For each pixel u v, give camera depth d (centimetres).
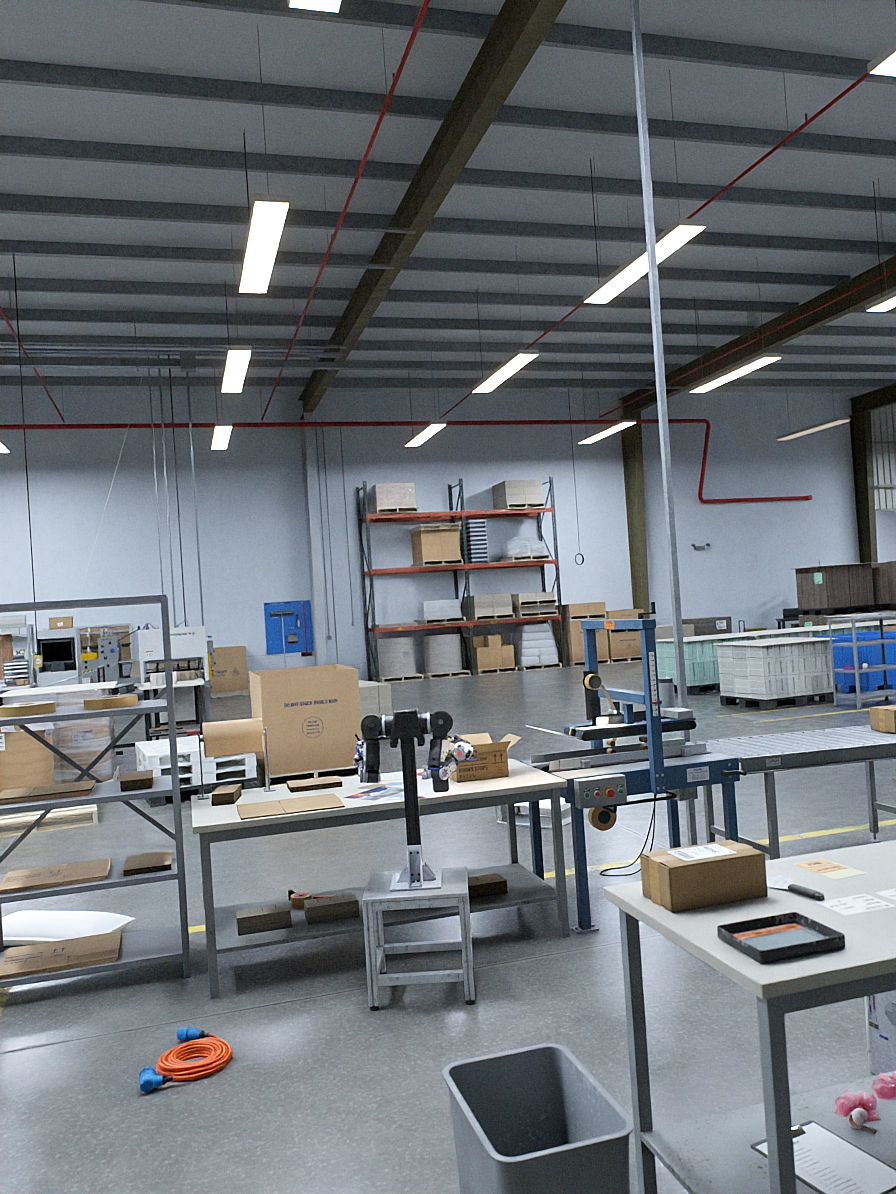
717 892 241.7
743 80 1036.2
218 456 2263.8
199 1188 278.0
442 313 1782.3
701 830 656.9
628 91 1043.1
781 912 233.3
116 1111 325.8
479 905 461.5
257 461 2289.2
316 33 902.6
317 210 1295.1
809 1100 267.3
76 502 2171.5
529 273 1542.3
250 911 449.2
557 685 1869.2
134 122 1039.5
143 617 2204.4
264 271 1026.1
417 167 1180.6
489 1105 229.5
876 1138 247.0
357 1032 374.9
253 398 2291.4
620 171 1237.7
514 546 2351.0
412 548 2374.0
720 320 1949.9
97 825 810.0
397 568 2260.0
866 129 1167.3
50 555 2152.4
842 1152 241.1
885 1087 267.0
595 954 440.6
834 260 1633.2
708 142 1132.1
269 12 836.0
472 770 480.3
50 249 1338.7
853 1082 275.4
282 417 2309.5
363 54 941.5
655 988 398.0
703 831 653.8
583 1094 219.8
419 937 479.3
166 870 451.6
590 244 1485.2
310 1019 390.0
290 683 945.7
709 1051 340.4
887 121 1150.5
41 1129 317.2
